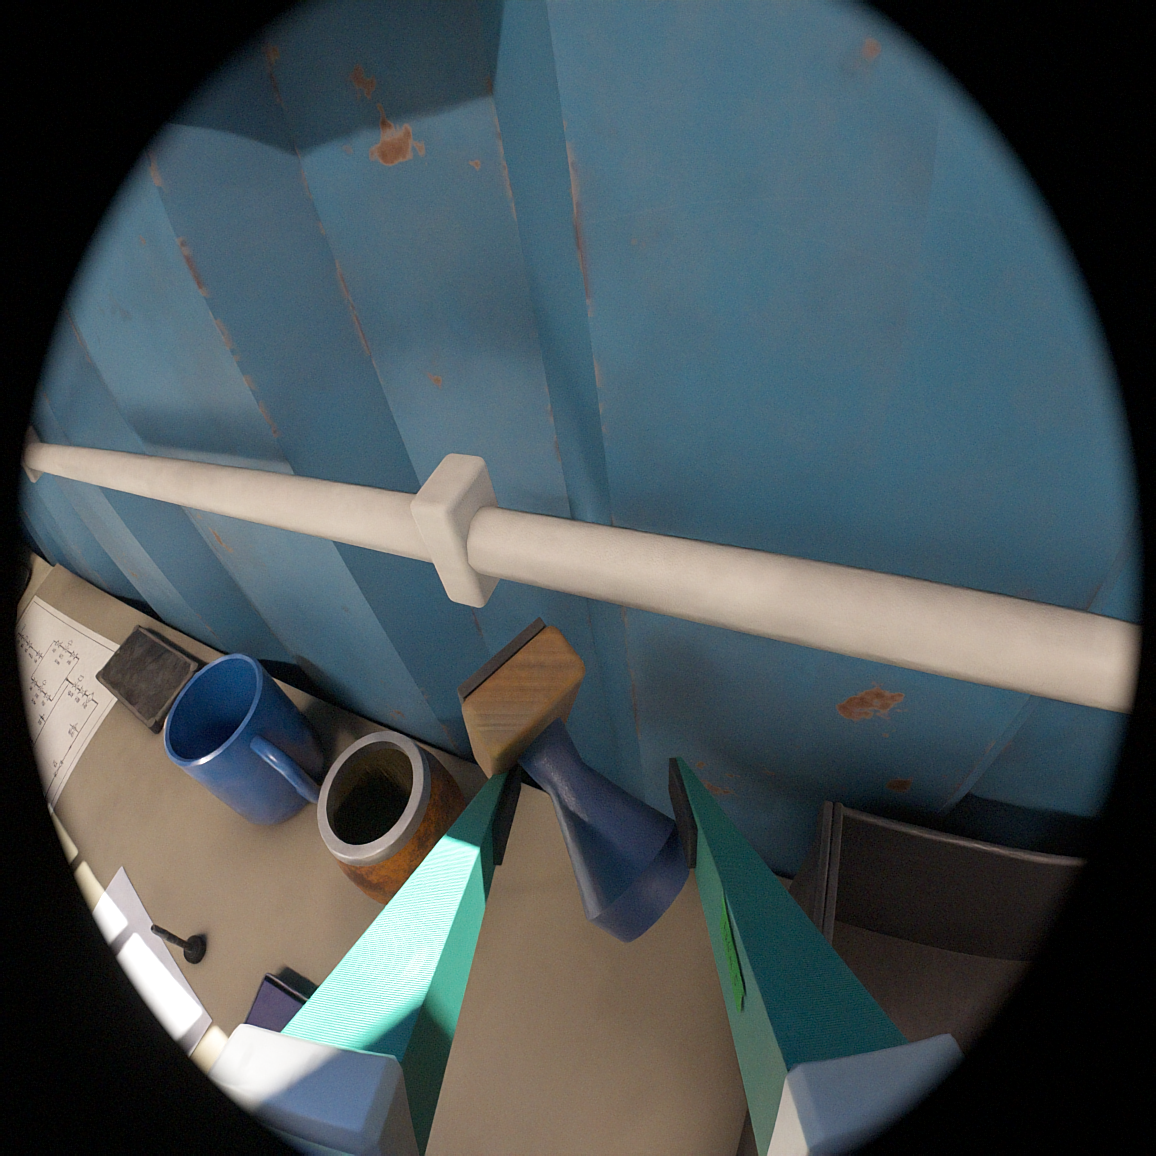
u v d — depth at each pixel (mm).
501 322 173
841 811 187
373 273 179
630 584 137
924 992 233
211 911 323
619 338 122
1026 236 75
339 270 183
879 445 113
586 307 120
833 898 169
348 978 66
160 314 183
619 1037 253
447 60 124
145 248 162
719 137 87
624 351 124
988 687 144
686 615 136
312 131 150
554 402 181
